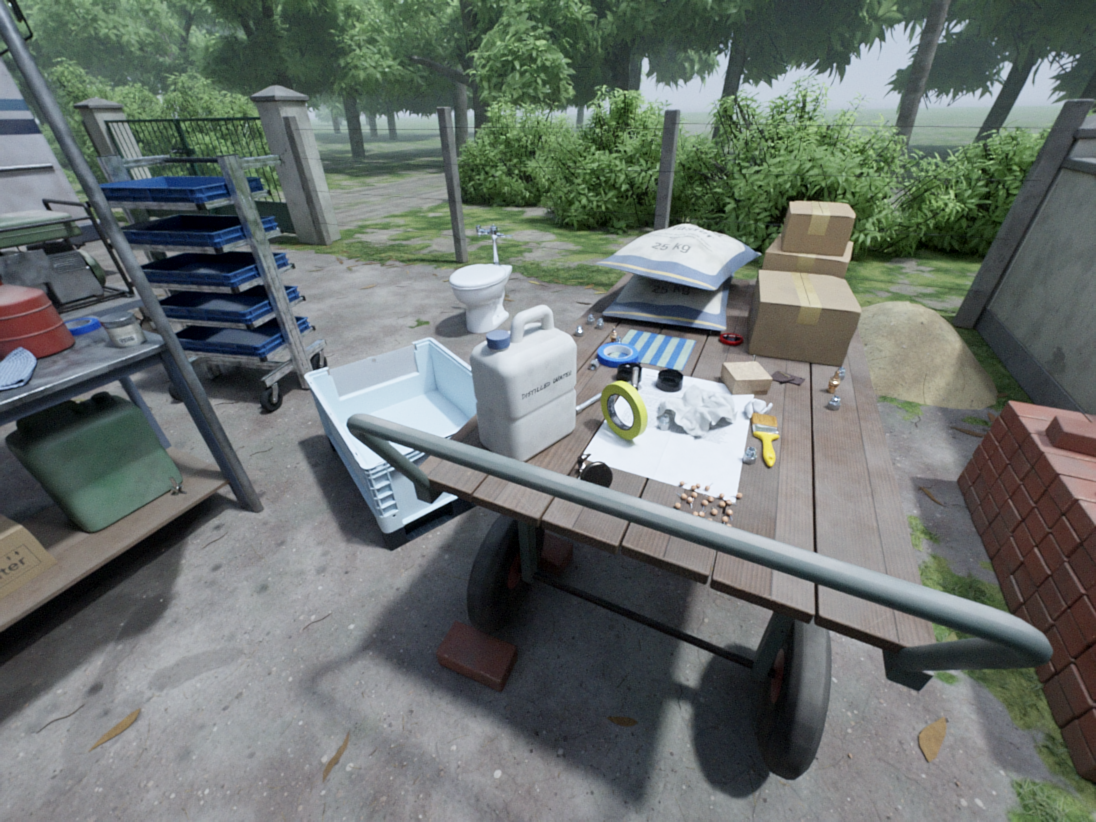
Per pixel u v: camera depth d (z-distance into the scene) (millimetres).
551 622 1384
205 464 1798
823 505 789
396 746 1118
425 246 5441
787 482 838
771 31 12964
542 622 1385
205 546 1648
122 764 1096
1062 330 2273
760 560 435
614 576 1518
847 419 1005
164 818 1010
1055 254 2474
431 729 1148
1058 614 1208
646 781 1052
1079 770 1044
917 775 1053
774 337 1229
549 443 922
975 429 2176
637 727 1144
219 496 1871
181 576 1546
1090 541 1161
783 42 12632
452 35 12409
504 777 1062
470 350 2996
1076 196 2416
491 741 1124
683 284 1327
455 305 3712
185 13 15196
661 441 947
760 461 889
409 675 1260
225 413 2400
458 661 1225
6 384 1172
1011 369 2610
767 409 1012
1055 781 1039
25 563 1335
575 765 1080
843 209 1424
